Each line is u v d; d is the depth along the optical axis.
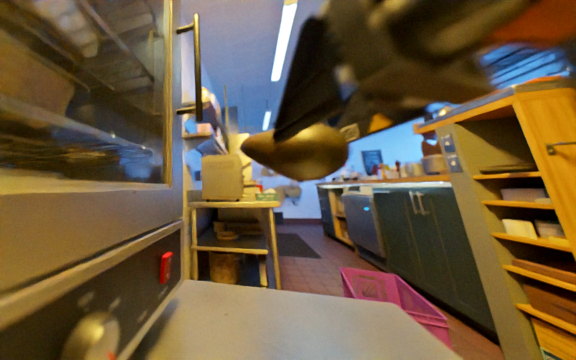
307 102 0.150
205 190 1.492
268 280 1.376
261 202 1.330
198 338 0.196
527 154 1.060
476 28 0.086
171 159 0.263
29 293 0.089
